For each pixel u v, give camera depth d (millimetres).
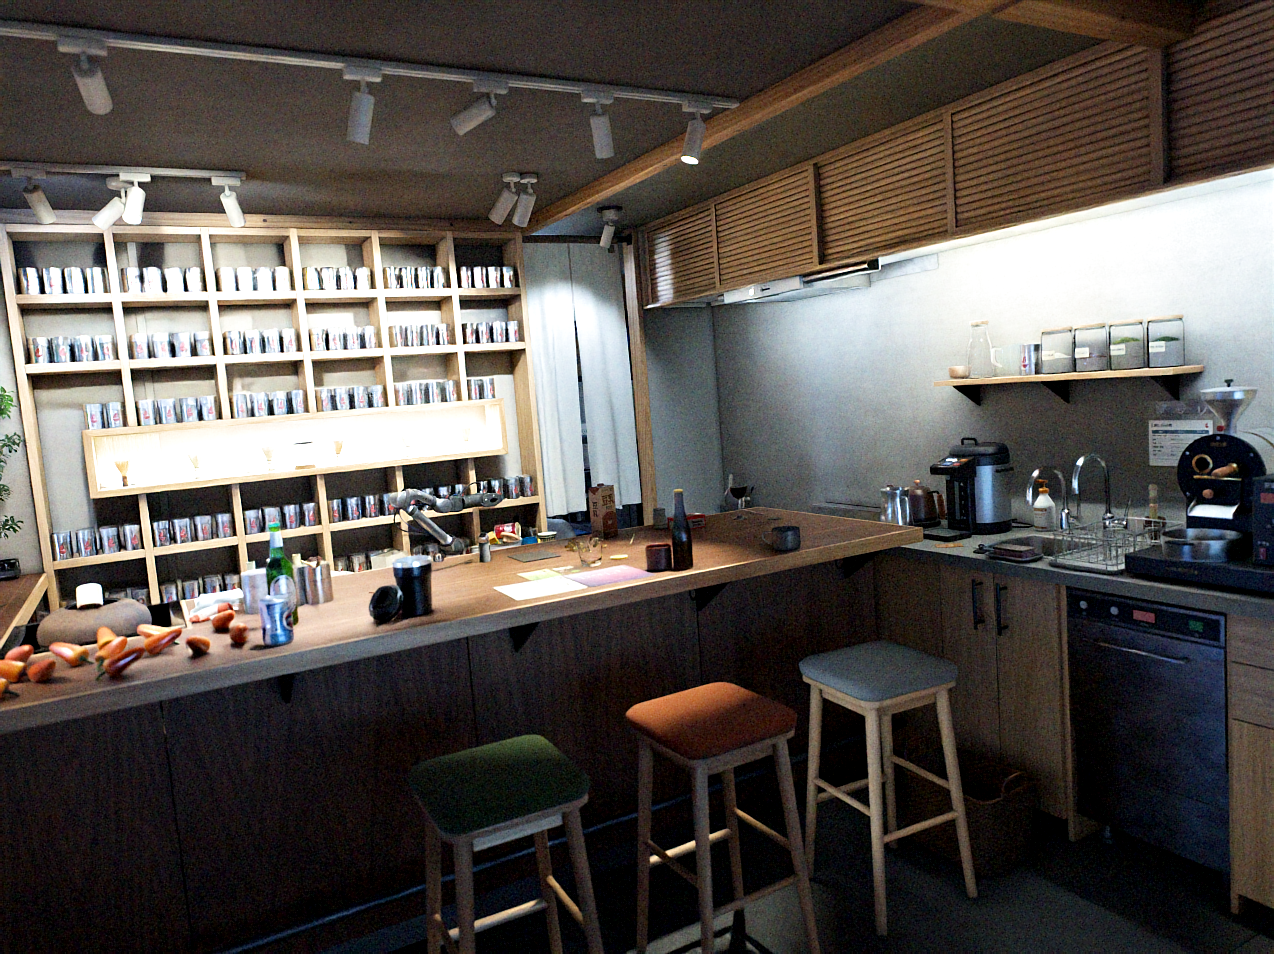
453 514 4544
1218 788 2371
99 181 3142
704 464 5146
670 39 2255
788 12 2144
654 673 2835
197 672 1972
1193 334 2830
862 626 3258
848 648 2666
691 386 5080
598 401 4820
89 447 3542
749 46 2344
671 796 2720
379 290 4111
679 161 3251
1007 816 2608
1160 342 2788
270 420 3861
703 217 4368
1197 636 2357
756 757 2195
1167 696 2448
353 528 4306
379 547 4371
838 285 3926
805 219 3692
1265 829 2248
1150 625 2465
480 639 2547
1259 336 2666
